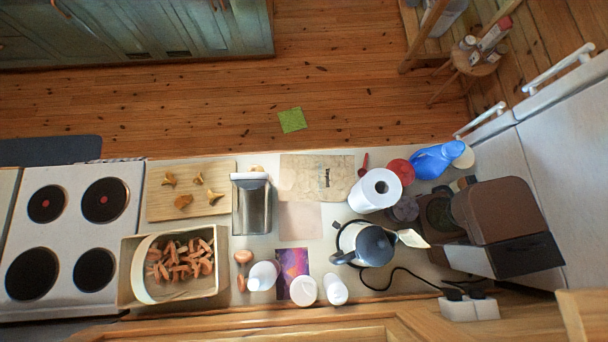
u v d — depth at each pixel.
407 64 2.006
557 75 1.343
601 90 0.538
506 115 0.787
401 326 0.591
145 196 0.929
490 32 1.548
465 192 0.624
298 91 2.081
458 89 2.090
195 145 1.947
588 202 0.576
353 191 0.827
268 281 0.665
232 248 0.879
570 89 0.600
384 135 1.974
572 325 0.295
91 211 0.914
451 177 0.952
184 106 2.040
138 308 0.826
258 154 0.976
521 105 0.731
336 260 0.686
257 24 1.750
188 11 1.617
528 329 0.528
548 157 0.662
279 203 0.919
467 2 1.721
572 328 0.295
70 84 2.095
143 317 0.784
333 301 0.668
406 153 0.978
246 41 1.891
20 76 2.116
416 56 1.940
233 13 1.655
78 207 0.925
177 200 0.865
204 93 2.074
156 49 1.906
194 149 1.938
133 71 2.132
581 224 0.593
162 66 2.146
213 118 2.011
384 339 0.595
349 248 0.734
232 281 0.850
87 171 0.964
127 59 1.987
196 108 2.035
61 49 1.845
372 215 0.912
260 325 0.644
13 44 1.780
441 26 1.815
